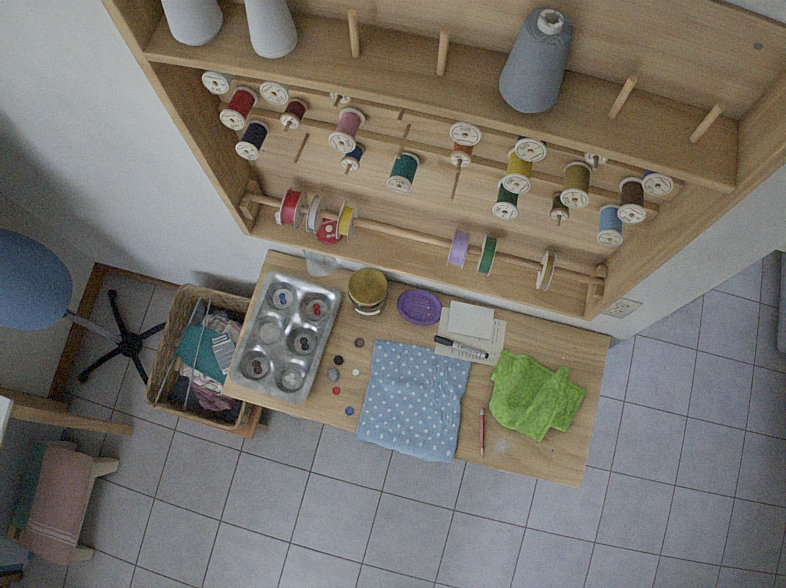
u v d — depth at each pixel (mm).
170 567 1970
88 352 2180
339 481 2044
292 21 548
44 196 1508
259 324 1361
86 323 1778
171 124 914
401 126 720
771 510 1964
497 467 1279
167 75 634
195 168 1065
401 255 1047
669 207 701
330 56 562
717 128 536
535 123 539
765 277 2204
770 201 660
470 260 1042
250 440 2086
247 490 2041
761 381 2095
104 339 2192
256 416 1862
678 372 2115
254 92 720
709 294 2191
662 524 1972
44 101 936
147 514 2020
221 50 568
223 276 1836
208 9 536
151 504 2030
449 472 2045
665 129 536
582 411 1306
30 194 1526
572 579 1934
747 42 442
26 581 1950
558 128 537
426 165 797
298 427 2096
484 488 2027
